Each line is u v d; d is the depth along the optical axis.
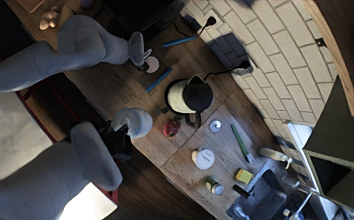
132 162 1.707
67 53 0.265
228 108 0.918
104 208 0.764
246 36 0.619
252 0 0.470
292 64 0.537
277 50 0.549
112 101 0.767
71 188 0.178
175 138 0.850
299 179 1.111
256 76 0.753
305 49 0.446
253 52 0.656
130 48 0.445
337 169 0.397
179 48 0.833
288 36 0.468
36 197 0.132
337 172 0.396
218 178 0.926
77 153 0.192
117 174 0.202
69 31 0.268
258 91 0.823
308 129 0.827
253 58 0.685
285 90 0.662
